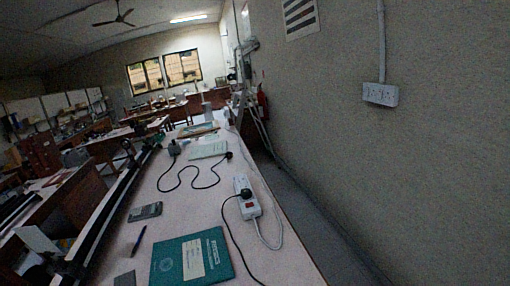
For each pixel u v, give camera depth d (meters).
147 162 0.910
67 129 3.037
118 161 3.007
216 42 5.792
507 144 0.196
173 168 0.879
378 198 0.748
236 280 0.318
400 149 0.589
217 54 5.972
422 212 0.491
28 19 1.202
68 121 2.961
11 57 1.664
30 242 0.161
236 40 3.241
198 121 5.154
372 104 0.698
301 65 1.225
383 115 0.649
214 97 6.085
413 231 0.529
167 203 0.607
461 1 0.218
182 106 3.890
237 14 2.651
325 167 1.241
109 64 4.698
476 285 0.213
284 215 0.508
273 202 0.565
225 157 0.894
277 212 0.524
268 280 0.313
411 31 0.409
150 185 0.734
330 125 1.073
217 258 0.370
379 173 0.728
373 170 0.767
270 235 0.441
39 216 0.499
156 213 0.540
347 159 0.968
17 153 1.344
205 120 4.873
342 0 0.647
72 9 1.733
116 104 5.279
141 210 0.553
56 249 0.192
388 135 0.642
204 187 0.688
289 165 2.018
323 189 1.330
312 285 0.284
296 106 1.491
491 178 0.240
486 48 0.206
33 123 1.849
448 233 0.367
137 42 4.822
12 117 1.387
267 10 1.487
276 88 1.843
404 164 0.576
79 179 0.962
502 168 0.209
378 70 0.612
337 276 0.837
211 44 5.763
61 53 3.104
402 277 0.558
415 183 0.526
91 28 2.757
